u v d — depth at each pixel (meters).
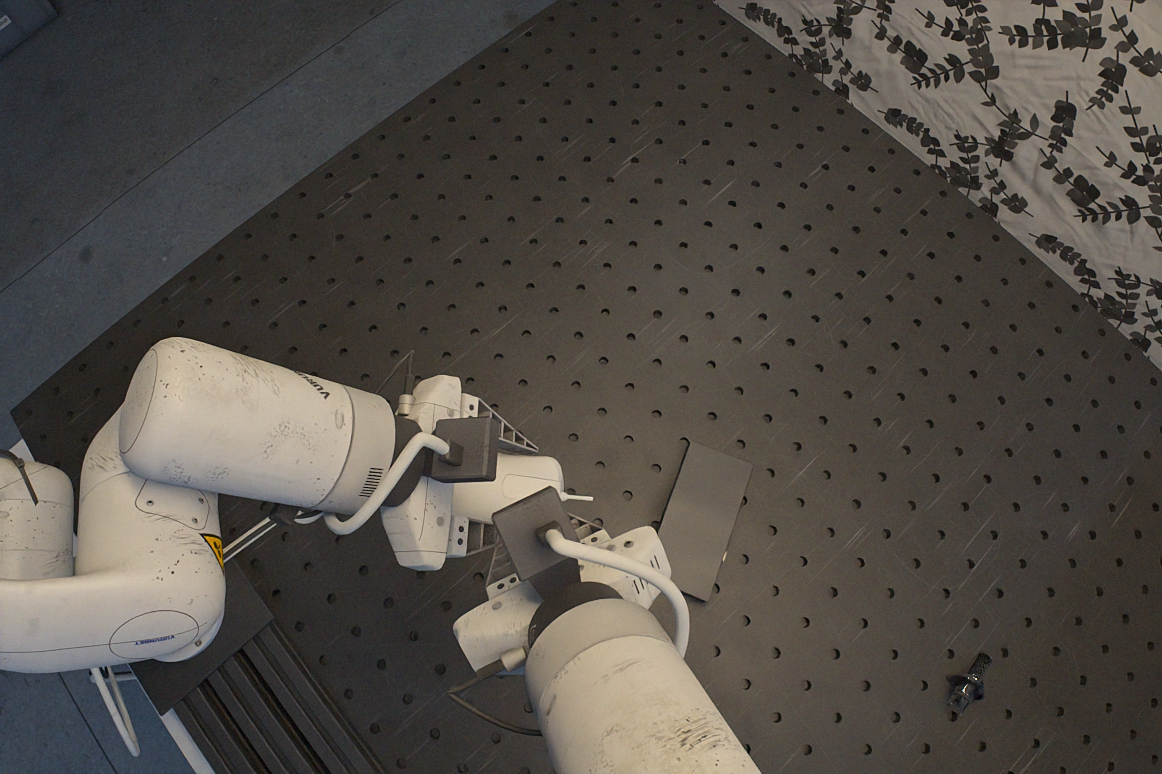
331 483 0.367
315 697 0.744
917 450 0.852
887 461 0.849
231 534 0.855
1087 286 0.895
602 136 1.026
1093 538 0.808
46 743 1.419
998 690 0.752
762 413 0.875
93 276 1.819
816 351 0.901
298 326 0.940
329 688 0.784
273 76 2.026
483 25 2.058
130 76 2.063
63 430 0.902
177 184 1.908
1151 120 0.675
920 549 0.811
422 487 0.421
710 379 0.893
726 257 0.951
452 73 1.078
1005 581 0.793
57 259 1.844
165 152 1.949
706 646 0.786
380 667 0.801
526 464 0.514
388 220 0.991
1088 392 0.867
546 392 0.895
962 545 0.810
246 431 0.328
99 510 0.329
